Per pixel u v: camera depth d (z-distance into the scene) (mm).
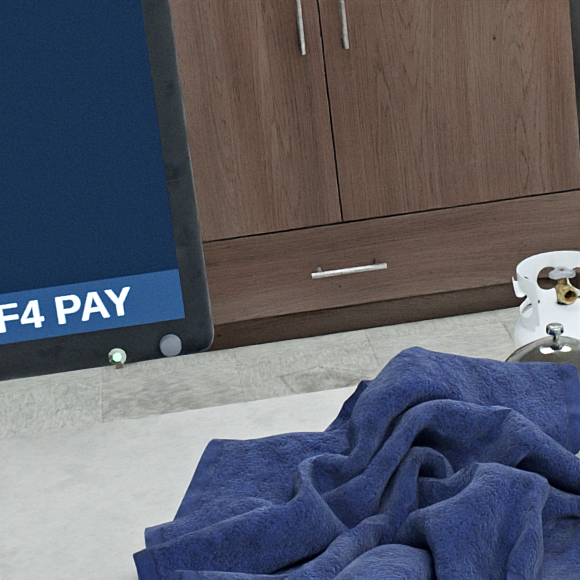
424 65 3584
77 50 857
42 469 1042
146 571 854
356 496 890
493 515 835
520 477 846
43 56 857
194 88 3558
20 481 1030
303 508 870
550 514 880
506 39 3583
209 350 3759
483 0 3557
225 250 3655
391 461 895
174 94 869
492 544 833
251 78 3562
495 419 903
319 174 3627
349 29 3551
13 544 954
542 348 1006
